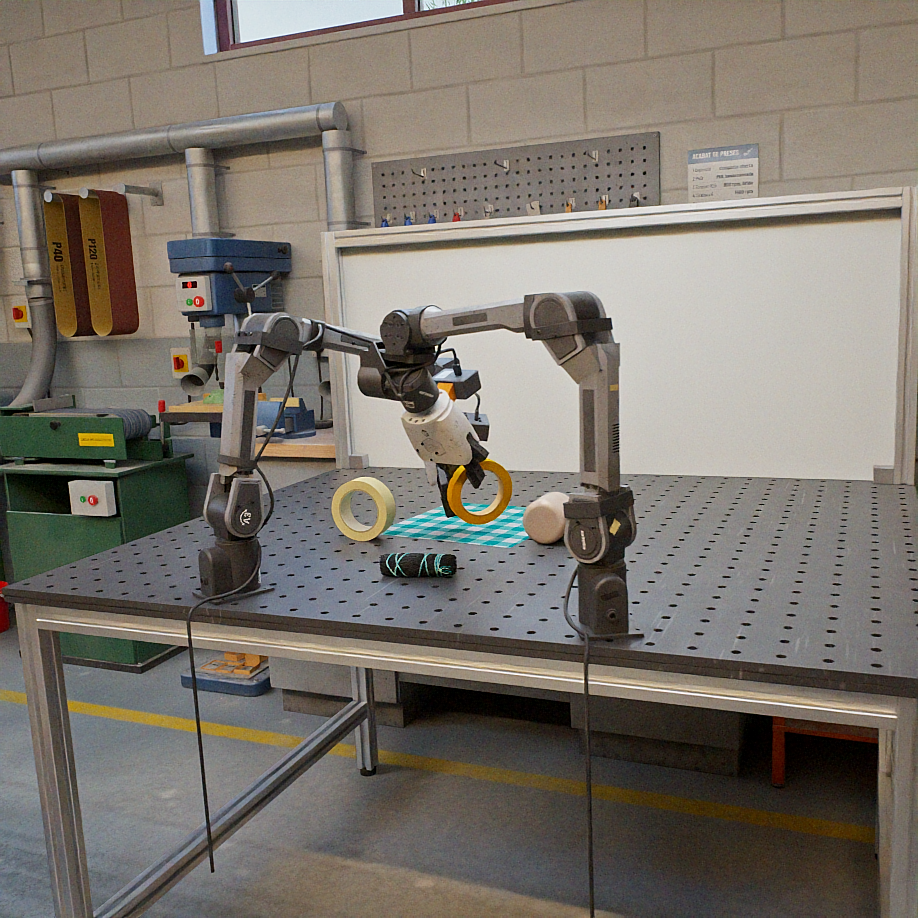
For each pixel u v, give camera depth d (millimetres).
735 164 2925
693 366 2216
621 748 2721
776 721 2511
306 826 2461
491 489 2209
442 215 3302
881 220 2016
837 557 1541
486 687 2816
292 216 3556
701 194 2978
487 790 2598
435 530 1840
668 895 2113
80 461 3686
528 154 3149
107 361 4016
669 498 2028
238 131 3418
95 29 3750
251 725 3069
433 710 3118
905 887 1120
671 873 2192
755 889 2120
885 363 2060
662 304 2218
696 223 2158
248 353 1495
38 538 3626
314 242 3539
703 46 2907
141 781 2737
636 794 2542
